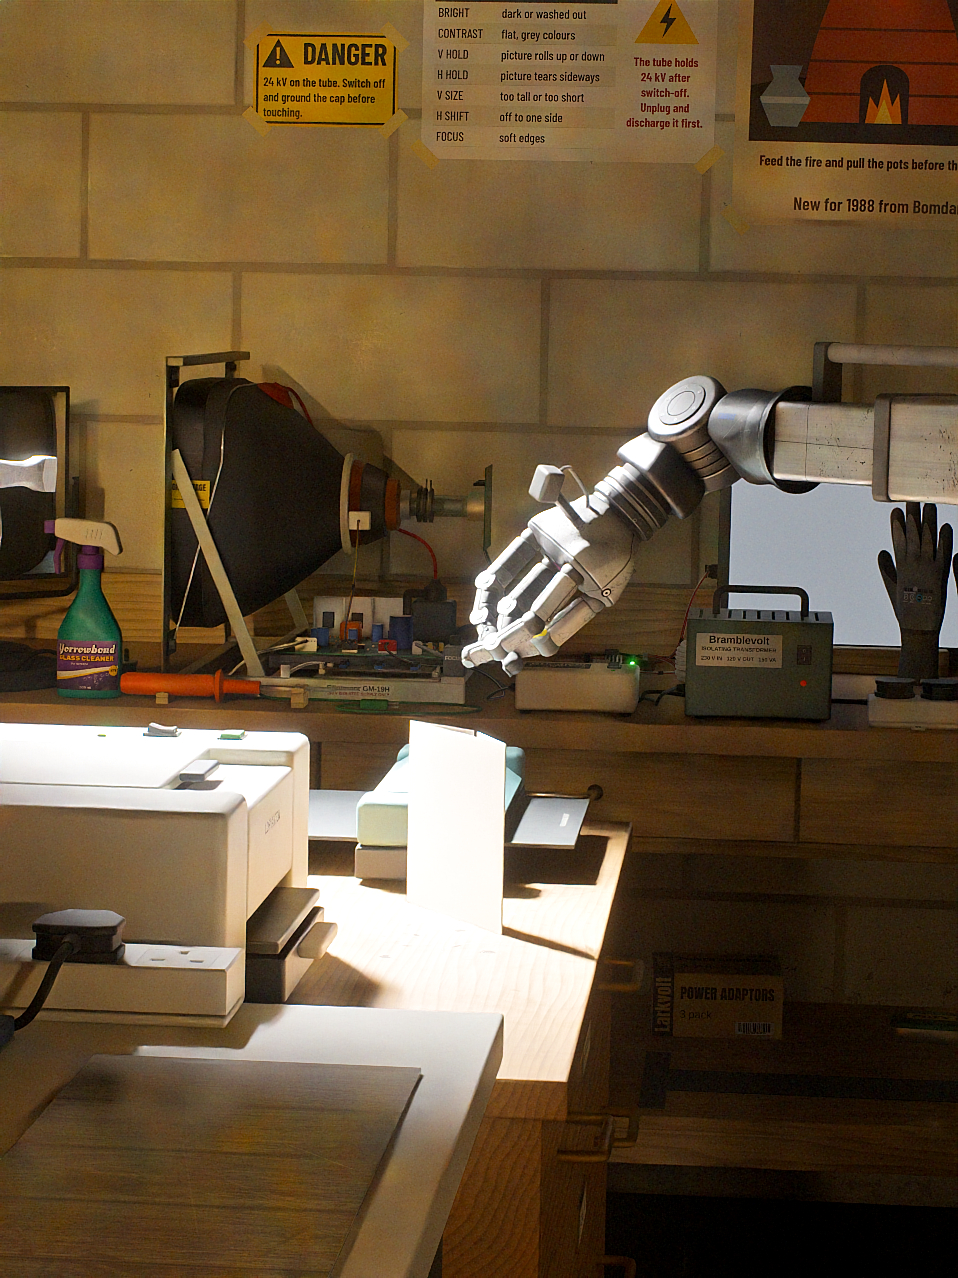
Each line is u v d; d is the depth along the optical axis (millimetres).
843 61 4510
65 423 4538
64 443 4539
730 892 4650
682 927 4660
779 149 4531
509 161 4568
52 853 1923
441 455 4620
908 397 2324
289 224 4606
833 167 4527
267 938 2014
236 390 4144
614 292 4575
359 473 4215
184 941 1921
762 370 4567
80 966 1783
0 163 4634
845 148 4522
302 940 2080
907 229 4528
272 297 4620
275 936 2021
